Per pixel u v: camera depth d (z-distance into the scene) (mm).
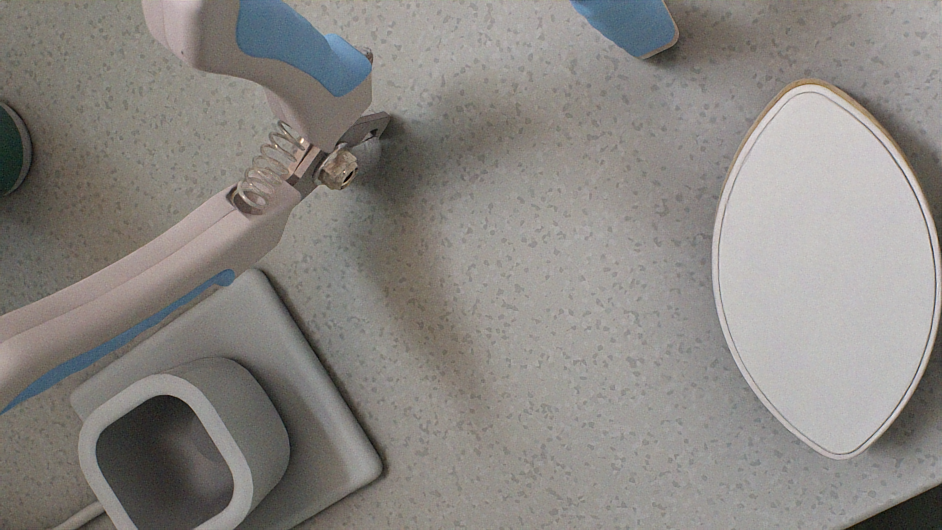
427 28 275
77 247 314
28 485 334
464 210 281
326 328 297
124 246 310
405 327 291
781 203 231
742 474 274
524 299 281
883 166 225
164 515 287
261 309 293
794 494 271
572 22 265
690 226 266
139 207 306
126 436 289
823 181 228
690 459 276
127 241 309
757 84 256
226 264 233
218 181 298
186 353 301
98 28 299
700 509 278
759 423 270
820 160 228
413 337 291
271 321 293
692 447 276
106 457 282
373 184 286
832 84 251
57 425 327
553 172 273
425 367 291
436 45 275
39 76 307
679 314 270
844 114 225
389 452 299
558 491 288
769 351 238
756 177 232
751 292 236
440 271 285
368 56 234
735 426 272
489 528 295
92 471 278
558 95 269
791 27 251
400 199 285
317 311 297
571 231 274
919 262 226
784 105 228
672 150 264
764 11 252
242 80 291
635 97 264
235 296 294
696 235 266
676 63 260
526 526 292
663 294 271
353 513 305
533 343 282
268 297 293
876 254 228
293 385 294
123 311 205
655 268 270
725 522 277
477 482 293
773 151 230
